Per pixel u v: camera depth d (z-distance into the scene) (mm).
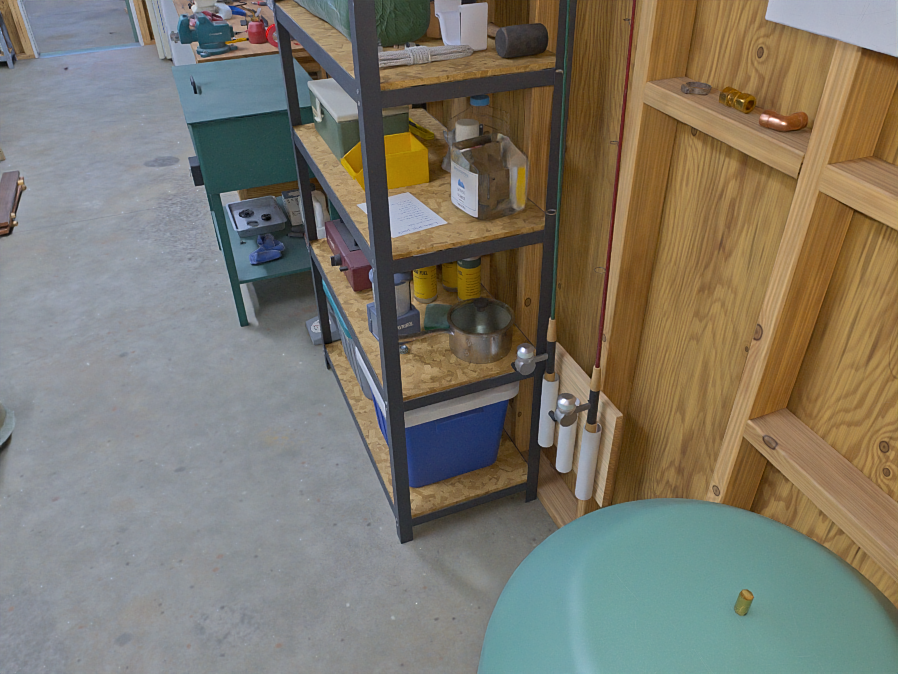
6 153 4652
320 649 1785
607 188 1576
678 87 1193
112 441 2410
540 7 1505
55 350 2843
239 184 2611
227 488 2230
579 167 1667
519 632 572
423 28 1523
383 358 1657
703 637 503
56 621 1855
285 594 1916
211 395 2601
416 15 1499
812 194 945
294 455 2344
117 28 7668
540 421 1856
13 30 6589
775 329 1072
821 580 550
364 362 1929
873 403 1037
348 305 2088
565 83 1344
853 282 1022
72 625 1846
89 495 2213
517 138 1937
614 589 550
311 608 1880
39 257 3479
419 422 1875
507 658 564
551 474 2205
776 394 1171
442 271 2121
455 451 2043
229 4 4100
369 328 1967
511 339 1870
